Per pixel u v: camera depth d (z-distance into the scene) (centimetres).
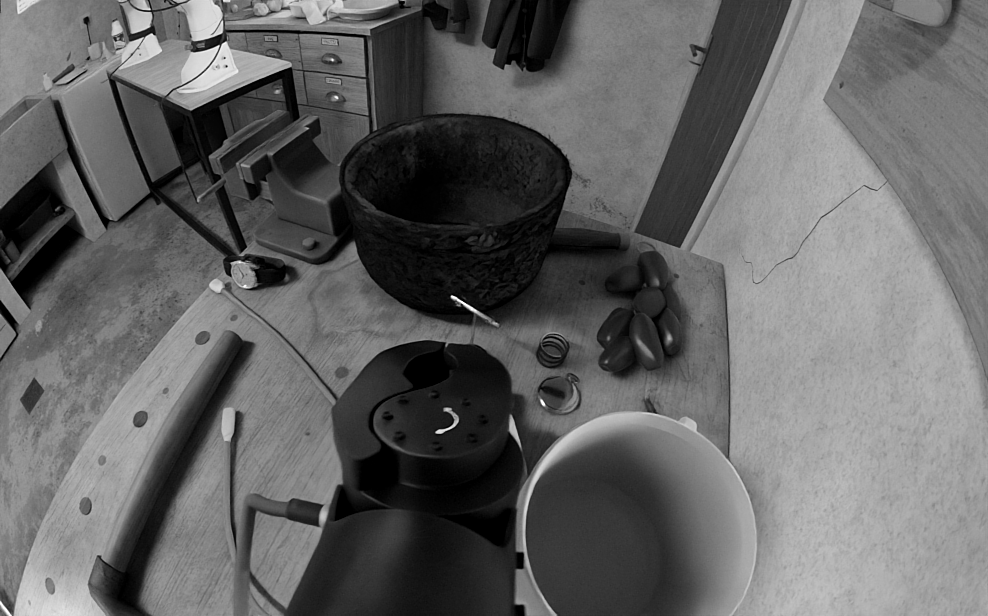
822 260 33.5
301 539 30.7
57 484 89.7
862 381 23.7
